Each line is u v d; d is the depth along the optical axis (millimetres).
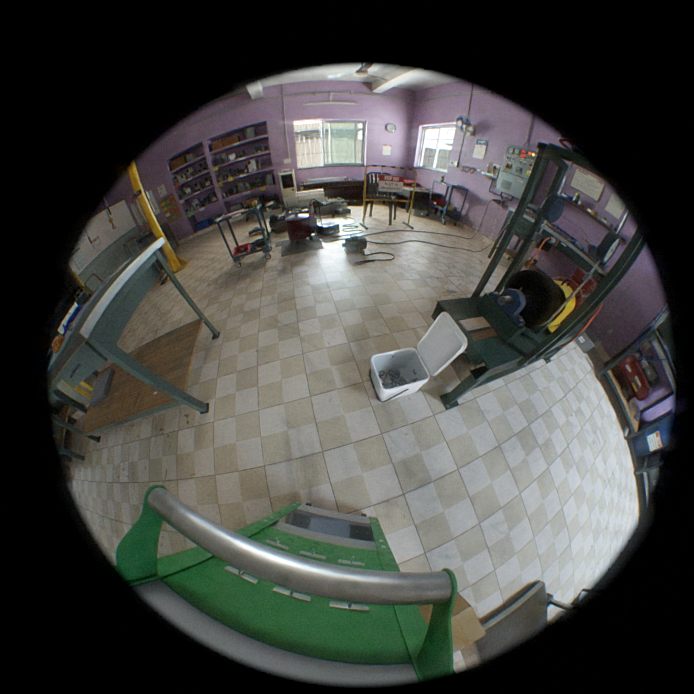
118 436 691
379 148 2575
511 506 636
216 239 2502
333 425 862
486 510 643
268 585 141
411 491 712
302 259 1716
